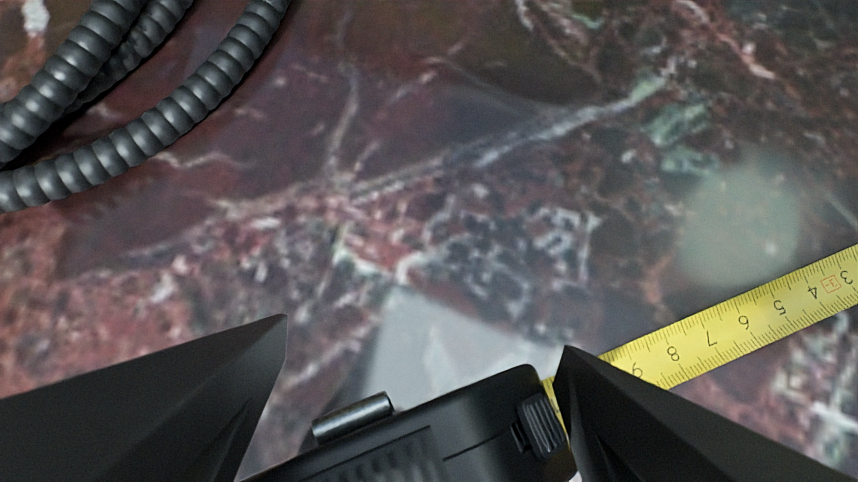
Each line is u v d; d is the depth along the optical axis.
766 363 0.140
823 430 0.135
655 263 0.148
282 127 0.159
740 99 0.164
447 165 0.156
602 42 0.169
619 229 0.151
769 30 0.172
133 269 0.145
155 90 0.162
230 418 0.079
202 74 0.152
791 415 0.136
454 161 0.156
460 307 0.143
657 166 0.157
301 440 0.133
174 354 0.074
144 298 0.143
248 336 0.086
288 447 0.132
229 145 0.157
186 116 0.151
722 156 0.158
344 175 0.155
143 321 0.141
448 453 0.085
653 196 0.154
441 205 0.152
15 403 0.055
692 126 0.161
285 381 0.137
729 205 0.153
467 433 0.086
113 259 0.146
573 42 0.169
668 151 0.158
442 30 0.170
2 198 0.137
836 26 0.172
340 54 0.167
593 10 0.173
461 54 0.167
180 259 0.146
